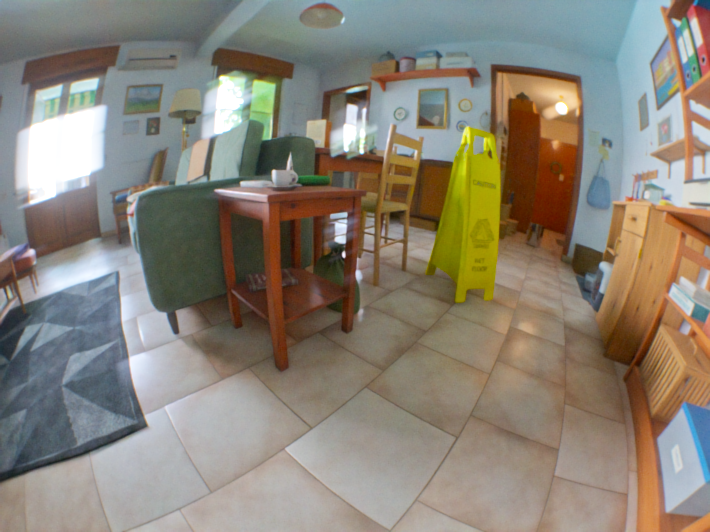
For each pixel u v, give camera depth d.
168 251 0.754
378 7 1.858
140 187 1.697
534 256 2.504
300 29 2.393
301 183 0.878
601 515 0.207
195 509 0.313
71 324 0.715
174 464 0.402
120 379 0.578
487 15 1.566
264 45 2.758
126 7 0.718
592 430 0.492
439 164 2.789
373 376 0.825
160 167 2.179
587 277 1.773
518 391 0.734
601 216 2.002
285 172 0.682
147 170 2.476
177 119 2.538
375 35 2.583
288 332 1.020
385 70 2.988
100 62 1.164
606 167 1.794
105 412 0.434
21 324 0.496
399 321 1.161
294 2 1.714
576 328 1.103
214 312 1.090
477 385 0.781
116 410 0.463
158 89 2.101
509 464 0.476
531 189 3.658
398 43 2.763
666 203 0.393
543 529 0.261
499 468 0.471
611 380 0.680
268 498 0.398
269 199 0.589
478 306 1.333
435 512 0.384
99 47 1.012
